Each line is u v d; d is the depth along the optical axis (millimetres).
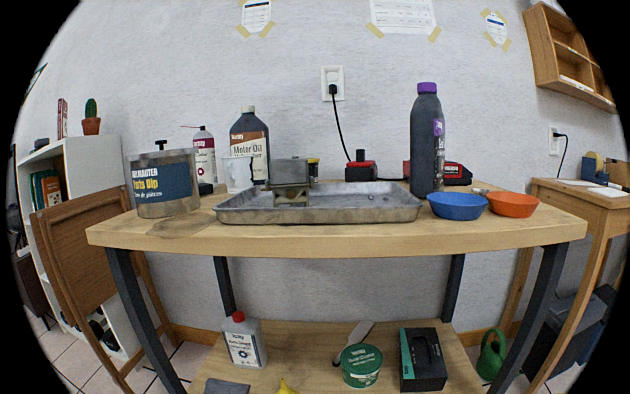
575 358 523
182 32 721
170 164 407
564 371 545
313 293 909
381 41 689
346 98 743
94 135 679
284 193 421
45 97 816
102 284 669
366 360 606
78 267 576
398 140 759
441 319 843
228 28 711
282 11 687
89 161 667
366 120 754
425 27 661
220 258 832
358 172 644
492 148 733
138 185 397
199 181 696
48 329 773
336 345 777
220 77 755
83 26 710
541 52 561
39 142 685
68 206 565
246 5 686
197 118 794
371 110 745
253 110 680
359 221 342
